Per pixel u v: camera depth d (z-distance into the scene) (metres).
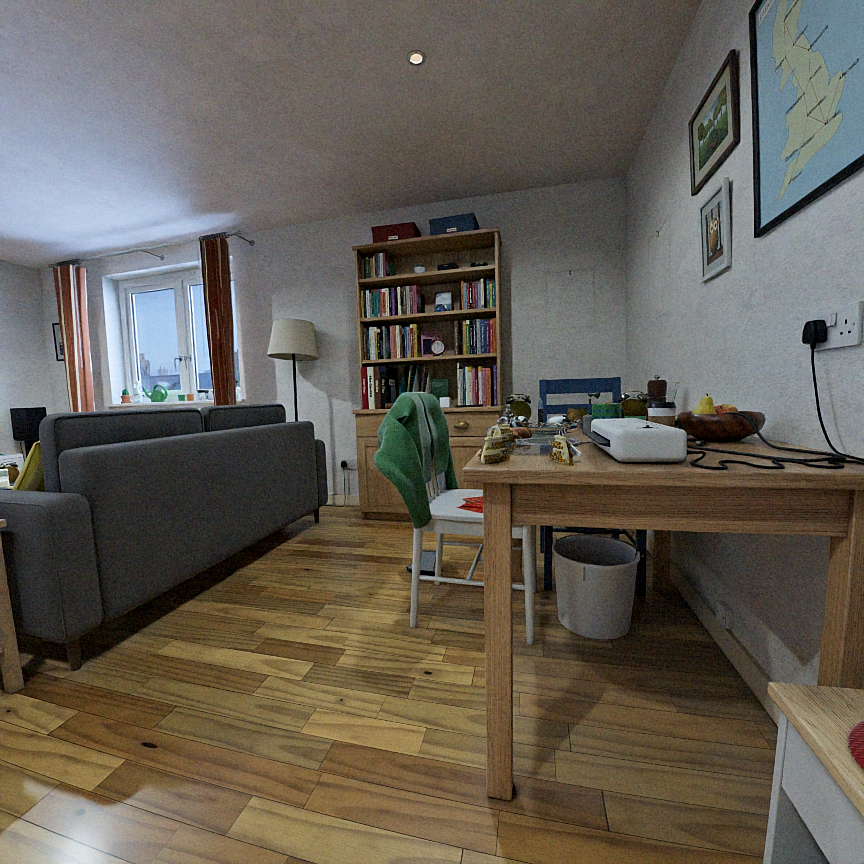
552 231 2.789
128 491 1.456
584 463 0.791
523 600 1.727
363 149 2.290
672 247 1.815
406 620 1.601
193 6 1.383
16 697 1.192
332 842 0.784
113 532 1.400
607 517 0.765
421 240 2.722
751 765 0.909
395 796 0.879
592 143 2.284
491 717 0.849
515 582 1.897
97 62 1.591
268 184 2.627
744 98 1.162
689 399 1.652
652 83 1.822
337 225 3.169
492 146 2.298
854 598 0.665
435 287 2.998
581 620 1.446
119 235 3.298
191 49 1.563
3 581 1.192
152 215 2.978
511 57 1.669
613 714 1.088
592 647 1.386
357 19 1.471
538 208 2.797
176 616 1.667
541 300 2.851
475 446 2.675
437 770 0.941
